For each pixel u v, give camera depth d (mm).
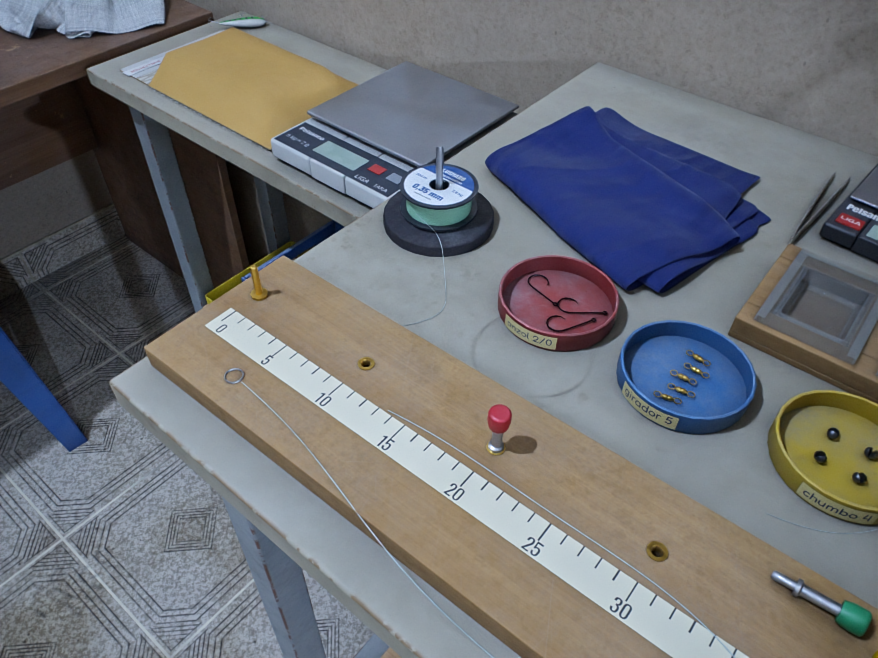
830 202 598
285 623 690
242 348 449
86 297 1761
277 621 706
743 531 363
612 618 331
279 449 396
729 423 427
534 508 371
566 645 322
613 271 517
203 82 916
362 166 776
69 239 1819
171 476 1400
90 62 1032
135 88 960
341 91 925
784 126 689
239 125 875
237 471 406
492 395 425
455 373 437
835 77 654
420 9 929
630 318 499
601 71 768
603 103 718
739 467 412
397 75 904
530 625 328
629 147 625
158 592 1235
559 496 377
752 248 555
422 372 437
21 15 1098
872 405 426
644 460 415
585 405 443
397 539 358
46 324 1693
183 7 1158
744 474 409
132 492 1374
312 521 385
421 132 806
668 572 347
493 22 866
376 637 1025
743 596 339
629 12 747
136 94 948
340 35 1055
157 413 435
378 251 548
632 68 780
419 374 436
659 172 582
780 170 634
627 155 601
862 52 629
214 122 899
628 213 554
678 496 377
